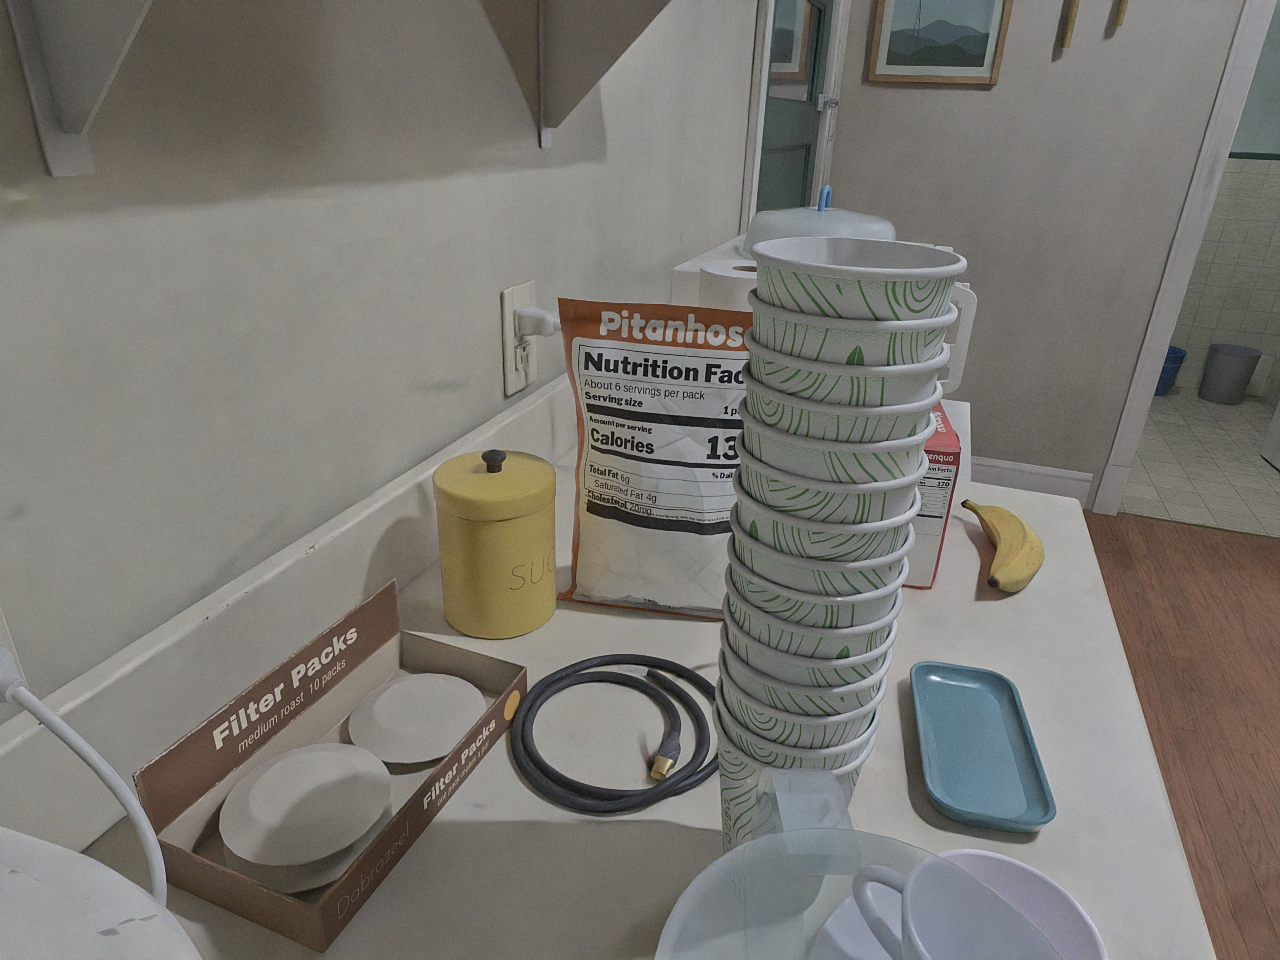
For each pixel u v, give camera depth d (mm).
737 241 1280
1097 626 691
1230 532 2904
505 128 798
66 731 371
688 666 621
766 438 322
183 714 498
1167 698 2042
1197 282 4328
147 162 452
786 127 2068
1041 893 362
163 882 373
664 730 556
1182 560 2702
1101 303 2763
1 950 65
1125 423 2865
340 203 600
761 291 312
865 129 2802
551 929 418
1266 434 3869
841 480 313
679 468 617
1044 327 2850
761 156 1861
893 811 498
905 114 2744
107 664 456
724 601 384
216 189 497
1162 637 2287
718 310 581
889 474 315
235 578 567
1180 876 462
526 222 870
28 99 389
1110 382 2847
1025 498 923
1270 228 4135
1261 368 4380
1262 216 4127
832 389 299
